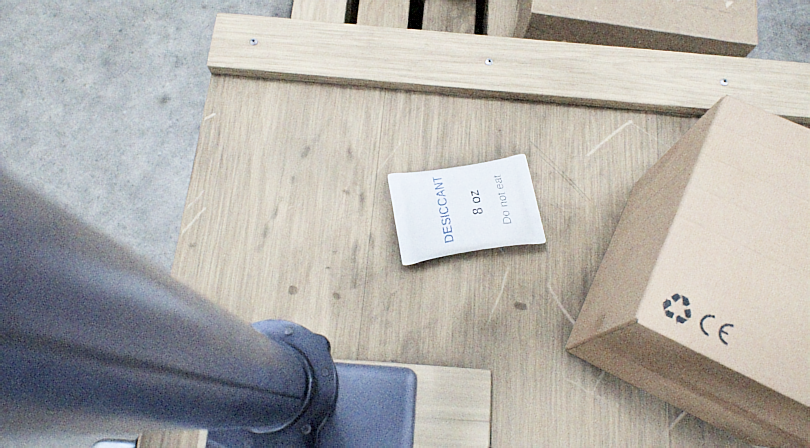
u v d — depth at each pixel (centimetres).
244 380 25.5
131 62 155.6
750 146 49.9
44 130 149.5
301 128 71.4
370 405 43.8
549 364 64.4
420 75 71.9
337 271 66.6
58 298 11.3
